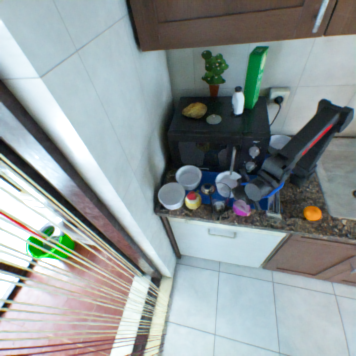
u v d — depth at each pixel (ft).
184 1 1.701
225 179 3.195
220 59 2.938
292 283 4.659
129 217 2.362
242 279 4.850
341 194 3.371
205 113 3.024
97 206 2.096
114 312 4.775
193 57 2.998
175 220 3.402
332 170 3.620
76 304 5.003
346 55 2.586
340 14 1.540
